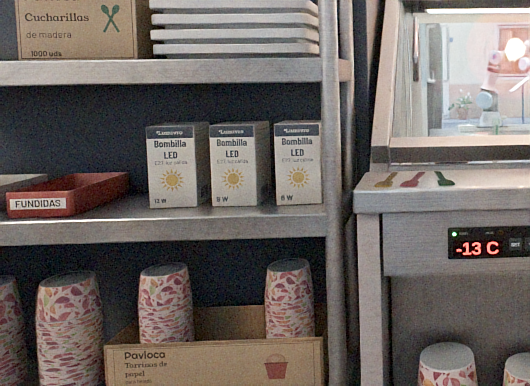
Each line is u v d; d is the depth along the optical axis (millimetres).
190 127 733
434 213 648
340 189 702
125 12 692
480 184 656
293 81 685
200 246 871
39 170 850
